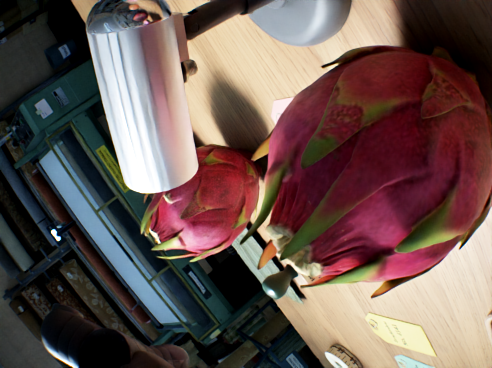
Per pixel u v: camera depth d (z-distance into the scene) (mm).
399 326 375
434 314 317
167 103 179
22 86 4173
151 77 170
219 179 347
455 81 127
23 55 4179
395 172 118
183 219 342
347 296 428
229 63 329
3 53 4068
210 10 191
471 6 151
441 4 163
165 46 169
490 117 141
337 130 122
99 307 4214
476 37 159
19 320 3995
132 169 192
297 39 226
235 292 2952
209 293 2615
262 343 2493
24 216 3976
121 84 169
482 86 172
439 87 125
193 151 204
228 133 408
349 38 220
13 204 3903
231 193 348
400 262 130
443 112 119
